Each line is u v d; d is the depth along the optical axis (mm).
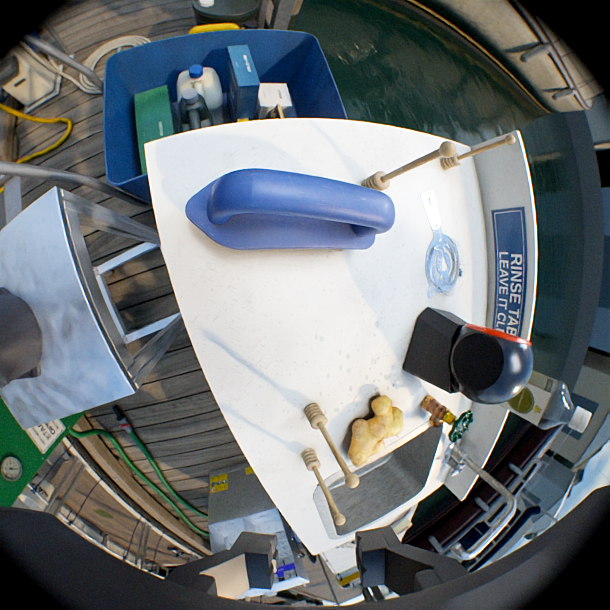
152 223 861
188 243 168
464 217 248
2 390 197
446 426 349
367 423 247
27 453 312
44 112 461
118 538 1148
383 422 242
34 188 586
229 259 181
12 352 163
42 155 550
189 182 157
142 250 761
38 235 195
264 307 198
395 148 198
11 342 162
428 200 224
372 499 452
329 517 318
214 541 758
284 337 209
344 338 228
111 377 277
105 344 265
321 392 234
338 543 383
